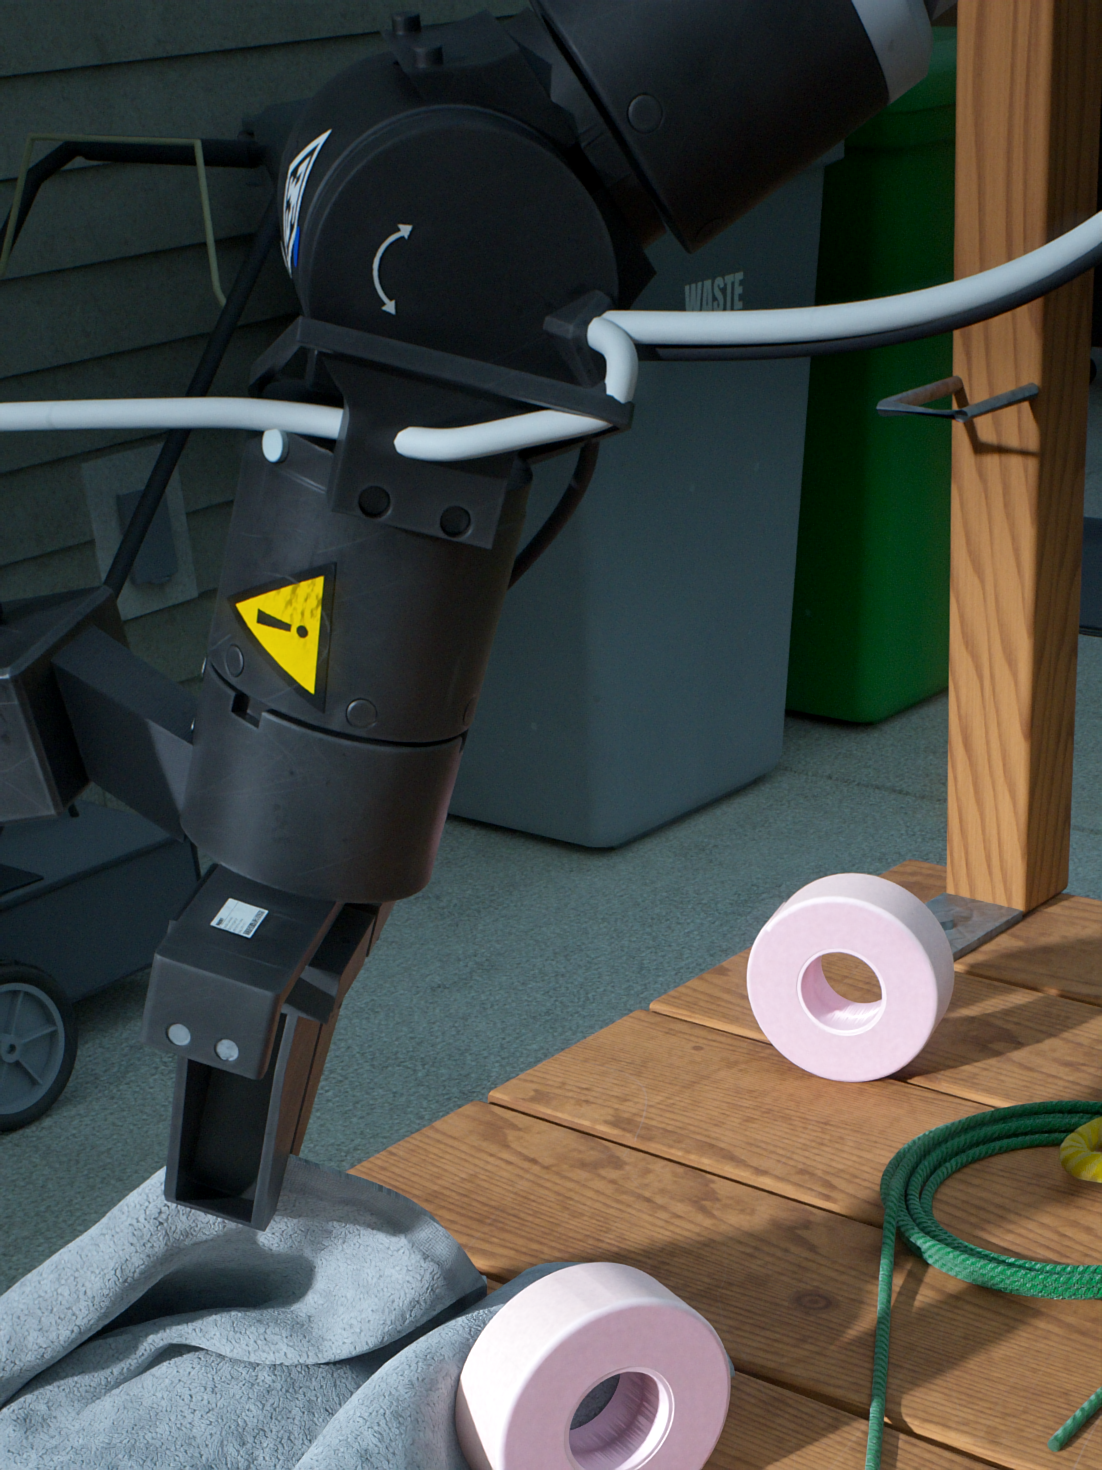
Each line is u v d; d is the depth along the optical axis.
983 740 0.942
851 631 3.865
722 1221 0.769
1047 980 0.918
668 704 3.479
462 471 0.457
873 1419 0.663
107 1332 0.667
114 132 3.217
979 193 0.840
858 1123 0.823
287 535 0.474
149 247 3.311
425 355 0.435
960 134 0.834
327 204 0.425
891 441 3.679
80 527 3.364
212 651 0.500
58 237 3.199
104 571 3.416
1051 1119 0.802
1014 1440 0.658
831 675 3.934
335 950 0.522
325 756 0.496
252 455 0.476
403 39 0.451
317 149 0.446
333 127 0.446
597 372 0.448
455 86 0.432
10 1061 2.808
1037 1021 0.887
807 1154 0.806
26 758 0.497
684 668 3.477
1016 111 0.818
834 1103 0.837
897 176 3.445
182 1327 0.618
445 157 0.423
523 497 0.486
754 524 3.481
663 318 0.438
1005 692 0.926
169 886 3.059
